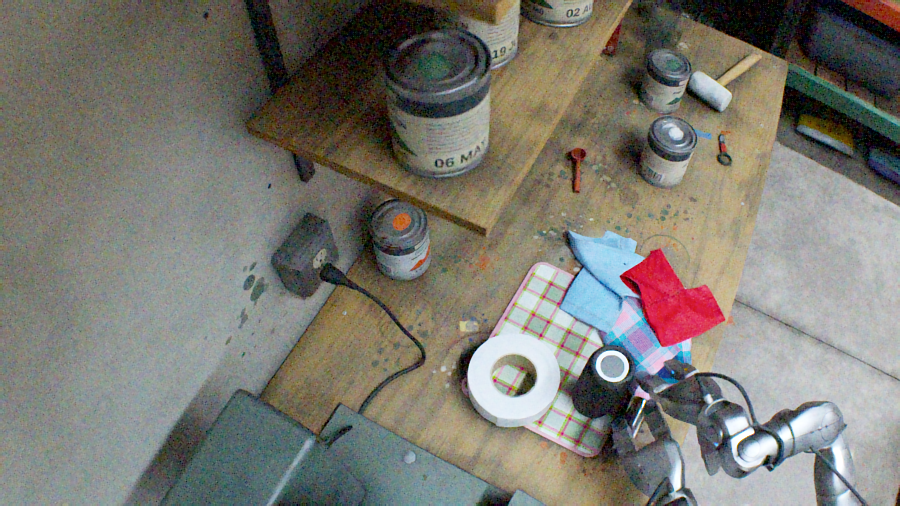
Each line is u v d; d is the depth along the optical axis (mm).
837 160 2523
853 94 2135
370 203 1165
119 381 676
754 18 3114
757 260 2231
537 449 999
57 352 556
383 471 970
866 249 2250
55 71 430
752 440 694
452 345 1106
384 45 772
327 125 695
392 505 938
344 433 982
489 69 563
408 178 650
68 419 601
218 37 609
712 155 1346
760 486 1757
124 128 541
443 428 1023
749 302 2133
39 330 521
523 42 772
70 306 556
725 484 1772
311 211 973
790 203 2382
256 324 953
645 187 1295
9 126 406
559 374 1012
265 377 1053
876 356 1981
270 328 1002
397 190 644
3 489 512
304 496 669
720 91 1383
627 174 1314
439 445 1006
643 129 1388
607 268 1159
